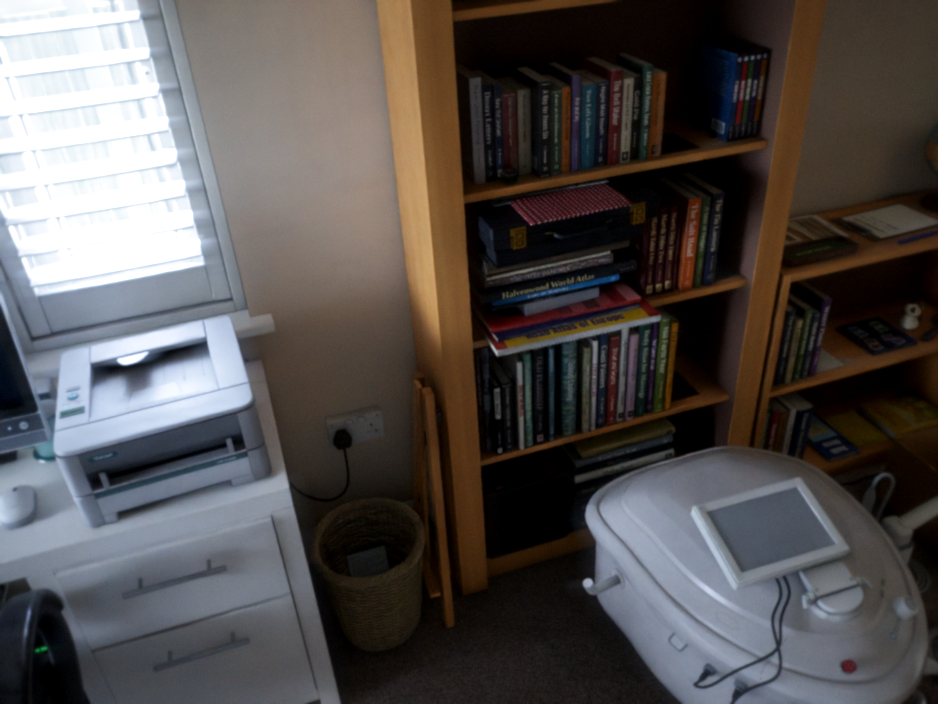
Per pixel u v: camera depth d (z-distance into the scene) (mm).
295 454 2134
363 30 1650
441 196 1570
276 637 1724
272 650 1740
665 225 1832
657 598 1644
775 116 1743
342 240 1869
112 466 1420
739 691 1545
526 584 2213
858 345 2347
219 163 1691
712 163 2006
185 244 1847
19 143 1613
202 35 1558
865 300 2510
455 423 1873
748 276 1966
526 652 2029
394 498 2327
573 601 2155
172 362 1654
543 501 2112
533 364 1894
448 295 1690
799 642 1495
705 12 1845
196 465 1486
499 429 1958
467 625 2109
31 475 1611
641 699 1901
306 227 1825
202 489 1545
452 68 1450
